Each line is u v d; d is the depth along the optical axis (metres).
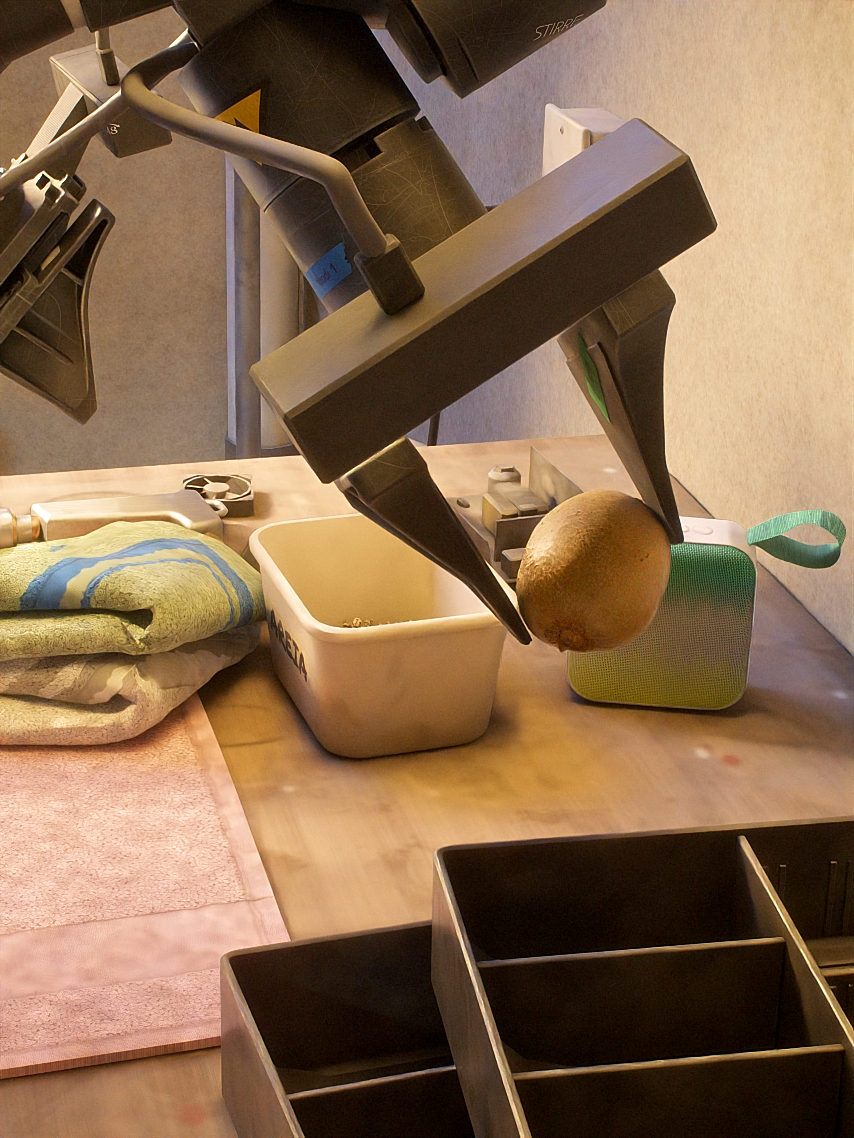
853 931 0.768
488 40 0.653
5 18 0.611
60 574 0.994
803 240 1.141
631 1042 0.701
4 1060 0.784
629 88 1.366
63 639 0.984
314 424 0.565
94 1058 0.788
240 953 0.755
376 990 0.779
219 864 0.908
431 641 0.980
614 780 0.991
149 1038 0.798
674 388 1.334
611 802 0.973
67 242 1.142
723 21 1.218
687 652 1.038
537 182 0.587
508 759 1.006
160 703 0.992
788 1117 0.651
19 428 2.326
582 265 0.572
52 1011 0.811
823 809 0.973
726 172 1.231
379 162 0.647
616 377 0.666
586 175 0.580
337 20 0.651
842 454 1.118
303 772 0.990
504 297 0.568
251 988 0.762
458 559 0.683
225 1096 0.766
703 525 1.039
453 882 0.733
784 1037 0.703
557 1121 0.638
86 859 0.908
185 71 0.658
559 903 0.744
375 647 0.972
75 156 1.150
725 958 0.694
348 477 0.628
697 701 1.047
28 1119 0.761
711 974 0.696
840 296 1.105
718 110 1.235
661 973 0.693
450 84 0.679
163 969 0.838
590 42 1.427
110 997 0.820
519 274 0.566
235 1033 0.738
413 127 0.656
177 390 2.355
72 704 1.000
